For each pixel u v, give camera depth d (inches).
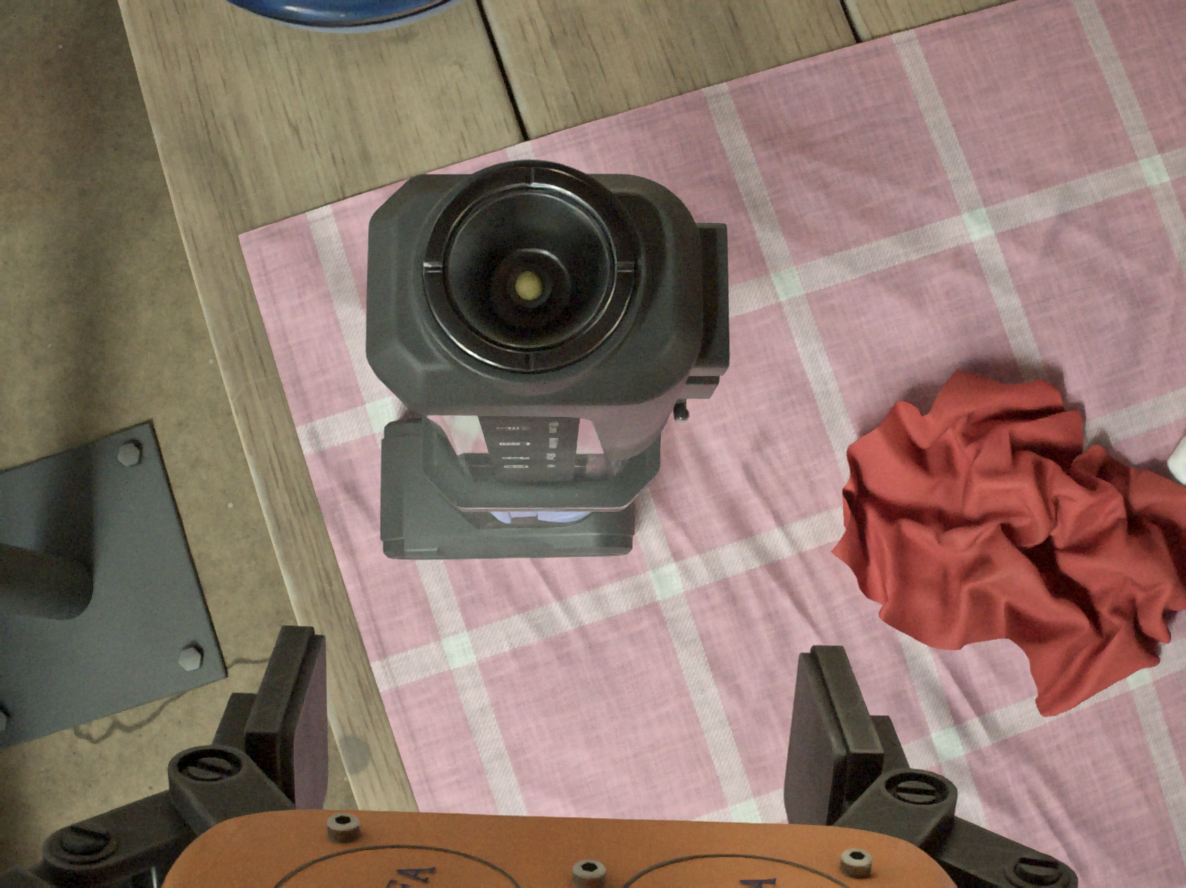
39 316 56.50
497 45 24.84
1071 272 24.48
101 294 56.67
